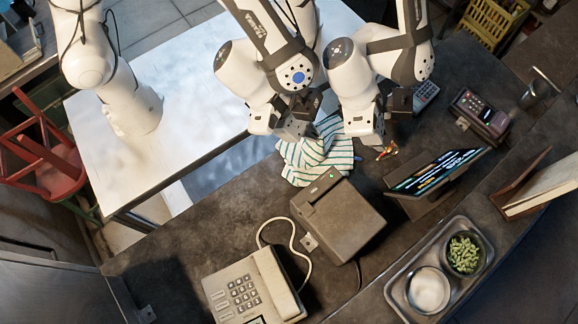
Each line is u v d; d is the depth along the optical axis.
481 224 0.617
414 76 0.556
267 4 0.477
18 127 1.147
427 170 0.791
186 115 0.927
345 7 1.117
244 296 0.703
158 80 0.983
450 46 1.082
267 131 0.664
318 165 0.874
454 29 2.356
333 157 0.882
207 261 0.781
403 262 0.590
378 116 0.681
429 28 0.530
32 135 1.648
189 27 2.357
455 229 0.614
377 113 0.671
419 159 0.890
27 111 1.391
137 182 0.838
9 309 0.345
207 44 1.043
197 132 0.903
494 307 1.510
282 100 0.676
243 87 0.622
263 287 0.715
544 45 1.101
